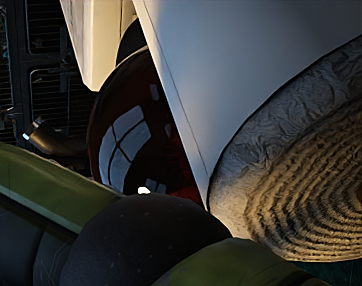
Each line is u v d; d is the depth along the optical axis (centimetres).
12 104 257.7
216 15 12.2
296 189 11.9
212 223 6.4
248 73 11.0
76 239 6.6
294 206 12.4
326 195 12.3
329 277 23.7
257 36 11.0
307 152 10.9
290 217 12.7
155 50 15.4
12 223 7.1
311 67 10.0
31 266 6.9
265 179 11.5
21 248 7.0
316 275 24.7
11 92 251.4
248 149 11.1
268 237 13.3
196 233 6.1
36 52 238.0
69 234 6.7
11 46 232.0
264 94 10.5
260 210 12.3
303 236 13.5
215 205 12.7
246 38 11.2
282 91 10.3
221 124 11.5
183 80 13.2
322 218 13.1
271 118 10.6
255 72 10.8
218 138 11.6
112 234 6.2
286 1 10.8
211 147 11.9
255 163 11.3
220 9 12.1
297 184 11.7
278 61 10.4
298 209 12.5
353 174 11.8
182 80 13.3
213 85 11.9
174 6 13.7
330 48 9.8
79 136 77.8
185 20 13.2
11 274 7.2
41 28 249.0
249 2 11.4
